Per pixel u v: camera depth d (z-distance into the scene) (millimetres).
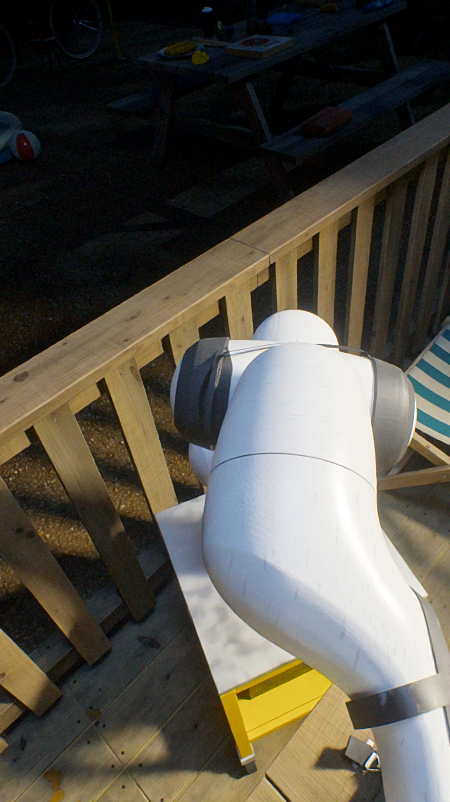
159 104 3340
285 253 1163
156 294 1061
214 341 475
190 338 1098
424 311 1971
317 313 1424
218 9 7239
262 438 325
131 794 1266
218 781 1267
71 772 1308
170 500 1319
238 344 473
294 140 2760
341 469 315
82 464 1037
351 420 340
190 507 1143
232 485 317
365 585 287
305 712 1169
